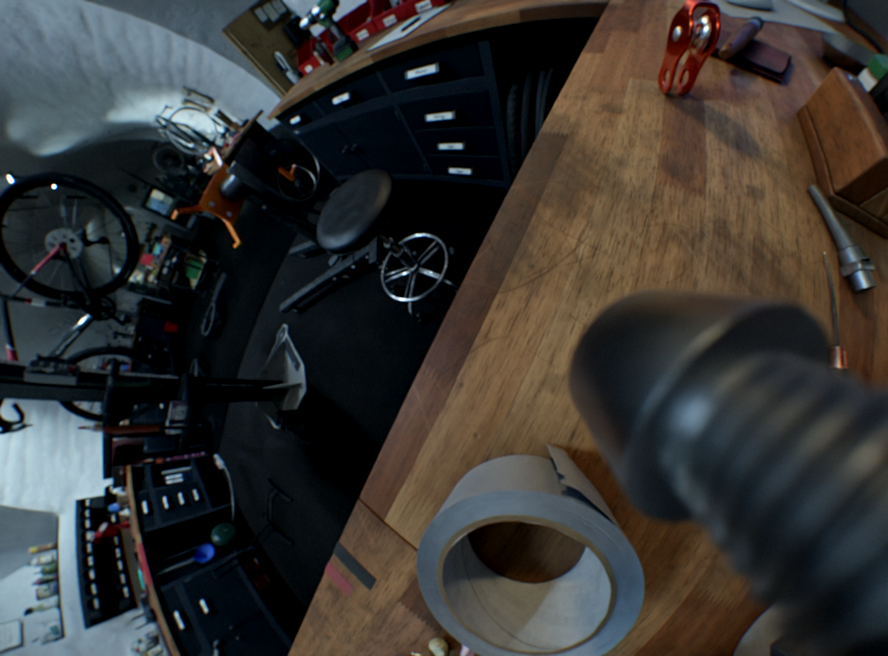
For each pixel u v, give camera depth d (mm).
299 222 950
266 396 1255
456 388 143
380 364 1161
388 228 1383
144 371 1947
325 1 382
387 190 542
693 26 67
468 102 588
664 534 81
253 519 1311
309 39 1195
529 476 91
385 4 542
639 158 131
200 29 634
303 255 1607
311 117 871
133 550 752
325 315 1409
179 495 1171
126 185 3670
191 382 740
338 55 582
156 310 3270
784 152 83
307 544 1078
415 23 444
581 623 59
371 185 561
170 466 1381
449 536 83
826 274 66
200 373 1987
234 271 2371
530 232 150
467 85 527
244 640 616
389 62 510
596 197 138
